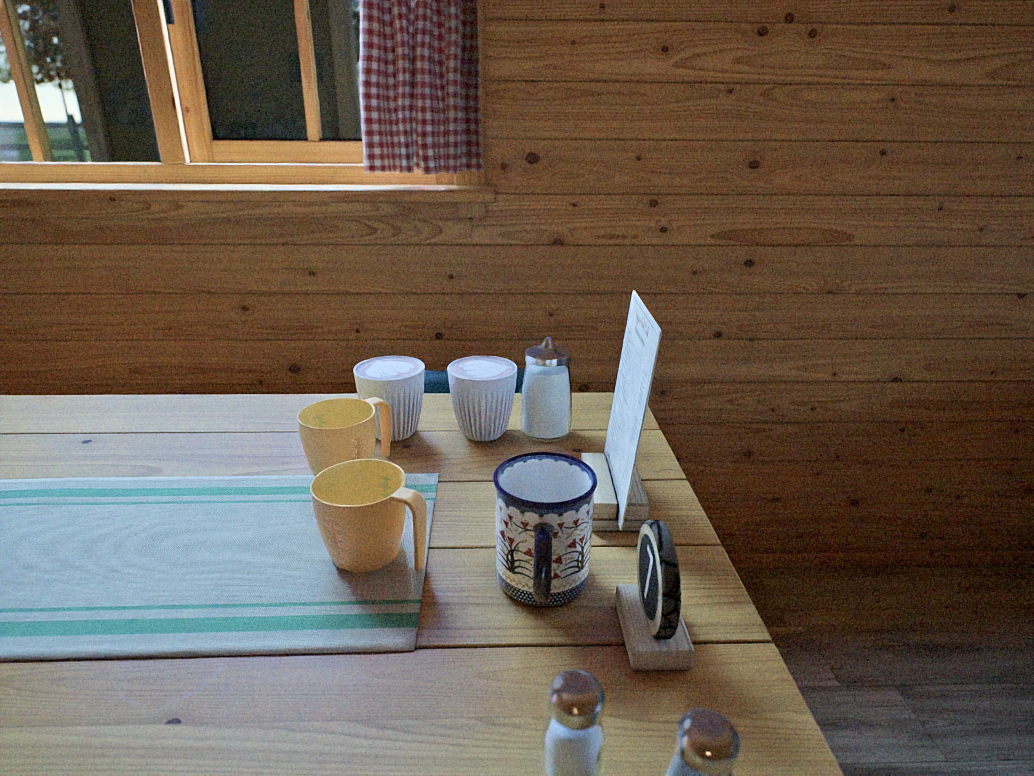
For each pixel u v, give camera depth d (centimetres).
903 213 145.7
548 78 133.2
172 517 69.1
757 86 134.9
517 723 46.1
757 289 151.4
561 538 54.2
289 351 153.7
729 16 129.9
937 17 131.1
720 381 160.1
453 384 82.8
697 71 133.5
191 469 78.8
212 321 150.4
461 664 51.0
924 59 134.0
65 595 57.8
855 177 142.5
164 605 56.7
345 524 57.7
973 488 173.9
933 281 151.9
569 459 59.8
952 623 161.4
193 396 99.5
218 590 58.5
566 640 53.4
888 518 176.7
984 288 152.9
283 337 152.3
